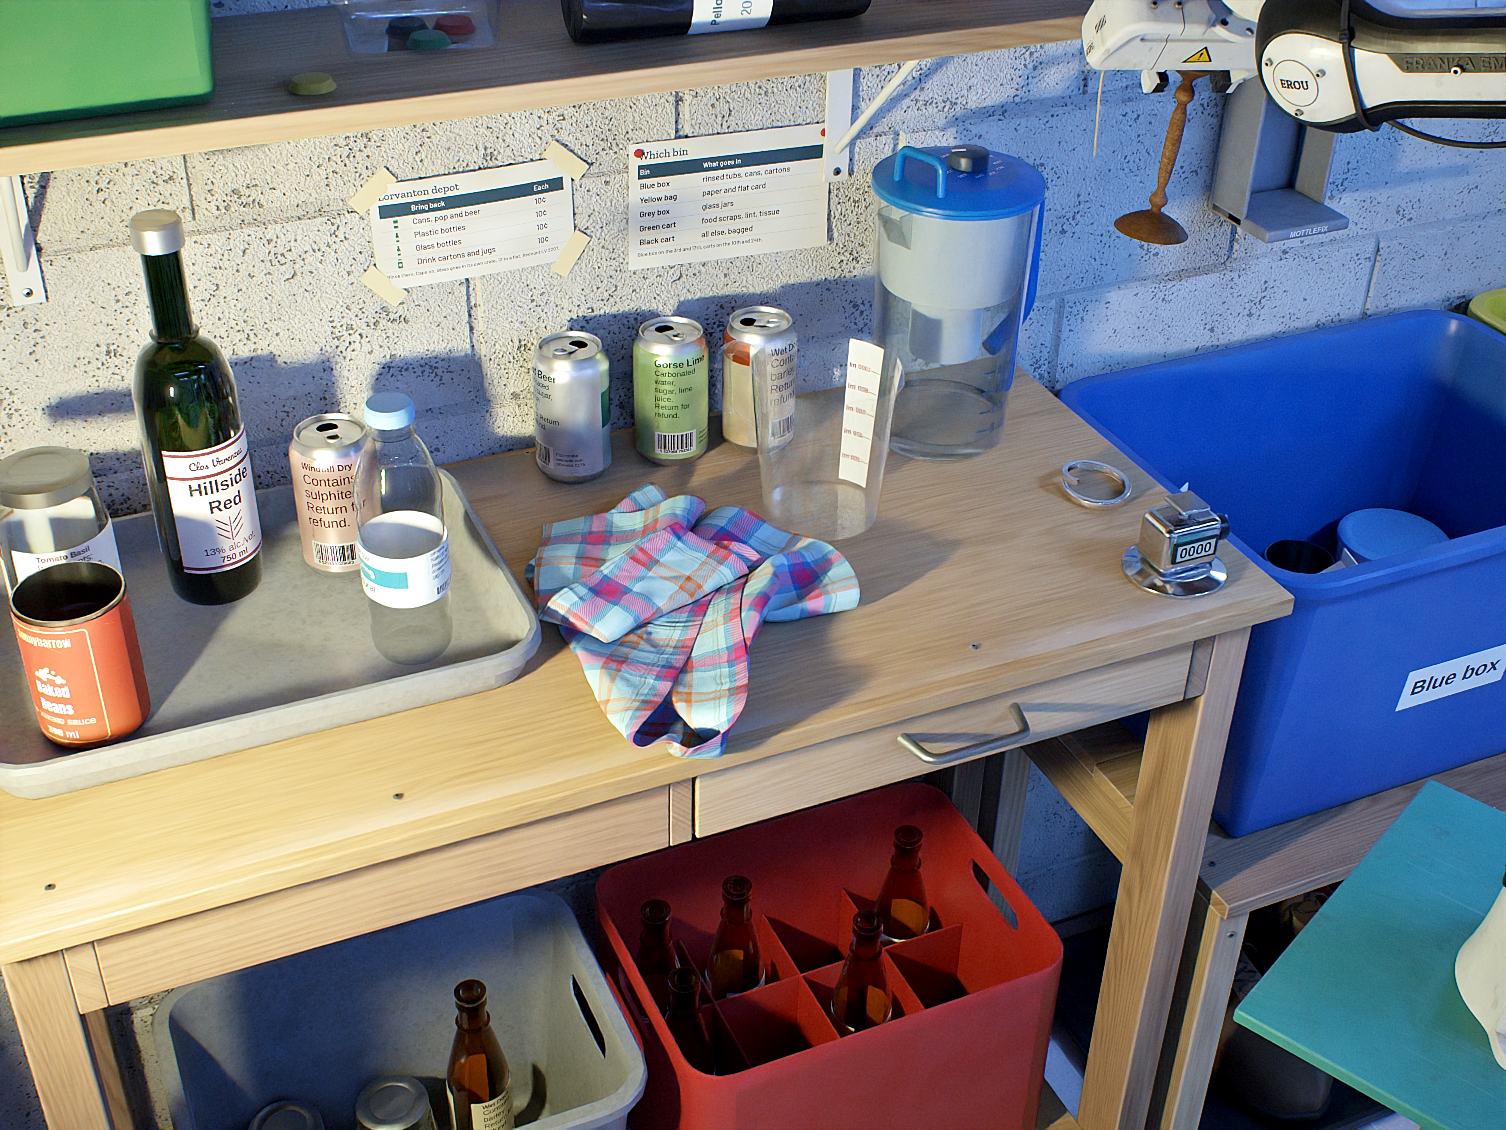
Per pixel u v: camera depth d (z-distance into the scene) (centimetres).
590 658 133.8
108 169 134.9
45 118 112.7
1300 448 197.4
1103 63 131.5
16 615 120.6
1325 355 192.8
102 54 111.7
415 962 177.2
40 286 136.7
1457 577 162.5
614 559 140.6
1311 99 111.1
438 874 127.0
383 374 153.1
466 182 146.6
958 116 164.1
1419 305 201.6
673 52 127.6
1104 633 140.8
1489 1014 127.5
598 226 154.3
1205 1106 210.0
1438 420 200.6
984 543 151.1
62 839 118.9
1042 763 194.3
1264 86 113.8
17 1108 178.6
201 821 120.7
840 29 132.8
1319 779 173.7
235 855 118.0
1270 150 179.8
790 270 164.7
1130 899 170.6
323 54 125.6
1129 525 153.9
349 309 148.8
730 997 186.9
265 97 118.2
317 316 147.9
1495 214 199.8
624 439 164.1
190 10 112.3
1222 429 191.4
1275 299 191.9
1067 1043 217.7
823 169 160.0
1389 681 168.3
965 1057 175.1
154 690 131.7
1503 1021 125.9
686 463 160.1
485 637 138.0
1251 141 172.6
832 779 138.3
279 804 122.2
